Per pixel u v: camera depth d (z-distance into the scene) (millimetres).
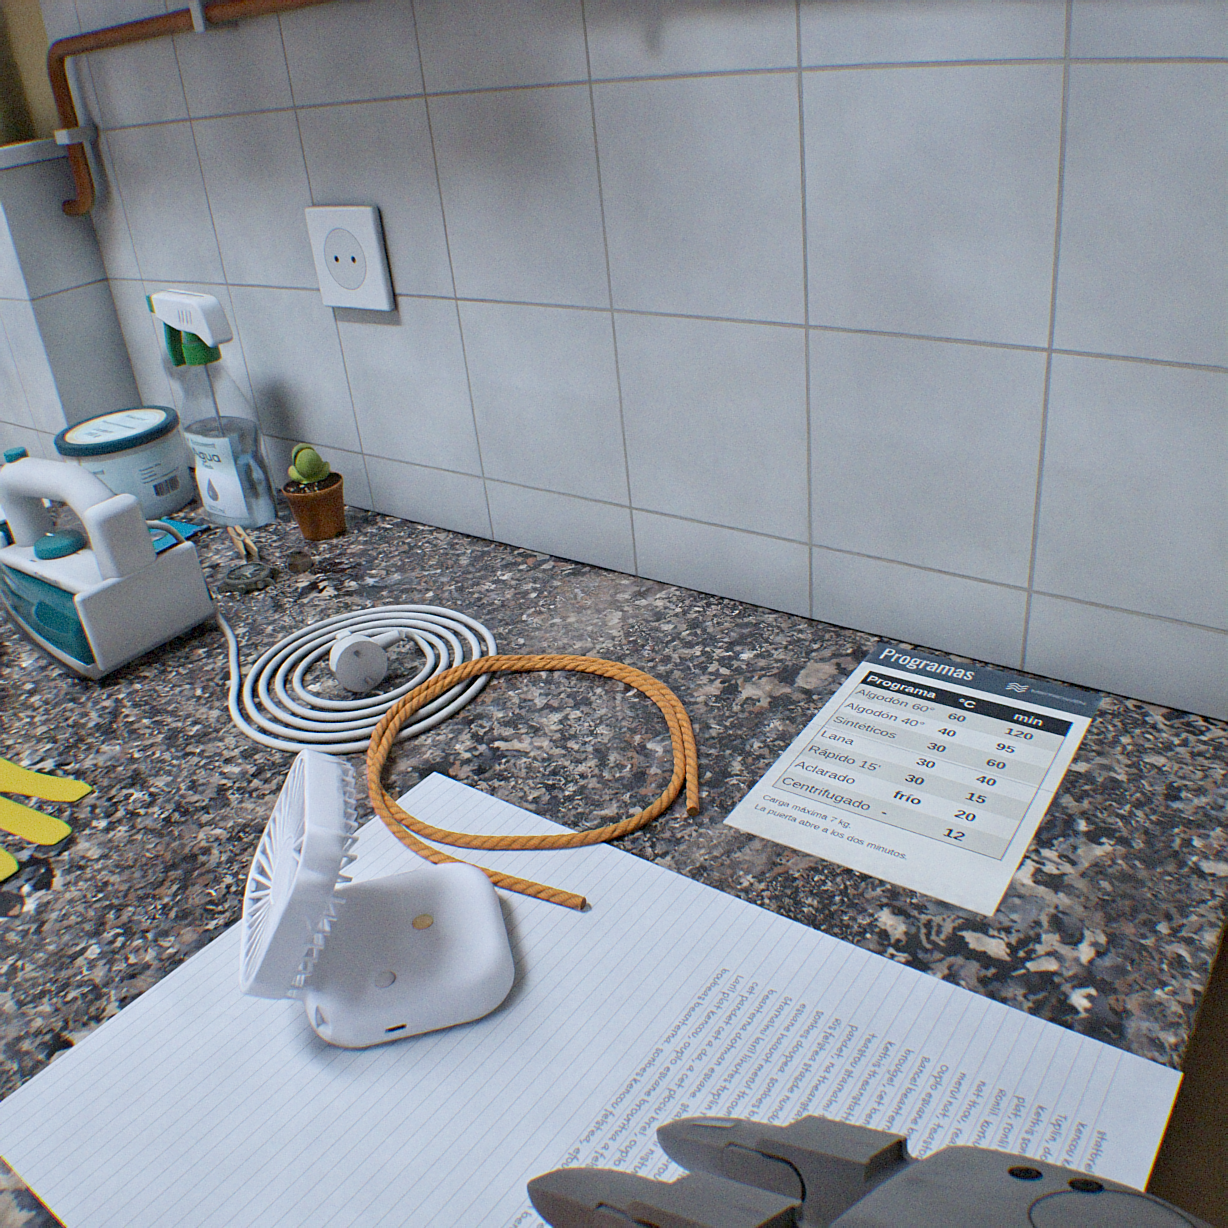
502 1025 474
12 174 1015
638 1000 480
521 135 730
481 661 734
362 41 776
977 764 604
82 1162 423
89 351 1124
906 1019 456
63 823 629
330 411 988
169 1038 481
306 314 949
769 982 482
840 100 592
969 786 588
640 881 549
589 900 540
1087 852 534
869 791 593
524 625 798
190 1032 483
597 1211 268
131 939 541
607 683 718
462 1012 470
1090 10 498
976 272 590
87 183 1029
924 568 691
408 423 930
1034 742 616
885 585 715
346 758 668
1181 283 528
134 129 984
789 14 587
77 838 618
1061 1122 403
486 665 729
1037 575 646
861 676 695
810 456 706
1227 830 536
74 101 1024
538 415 835
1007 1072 426
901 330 631
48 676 795
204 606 824
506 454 875
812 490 717
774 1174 299
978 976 473
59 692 772
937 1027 450
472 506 927
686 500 785
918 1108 417
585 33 667
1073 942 484
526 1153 416
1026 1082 421
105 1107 448
